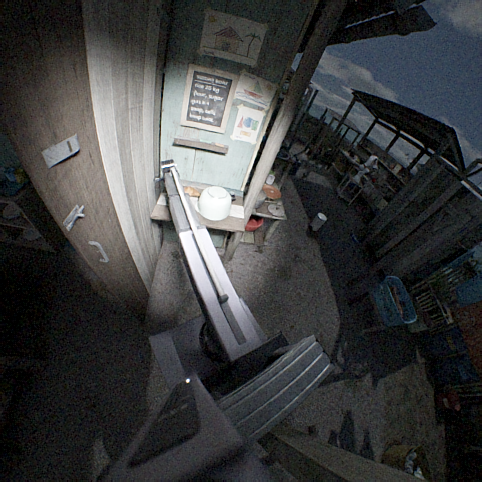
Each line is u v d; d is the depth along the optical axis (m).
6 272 0.939
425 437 1.105
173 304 1.474
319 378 0.344
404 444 1.049
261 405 0.284
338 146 5.561
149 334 1.246
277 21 0.520
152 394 0.978
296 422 1.112
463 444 1.051
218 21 0.510
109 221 0.613
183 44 0.578
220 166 1.209
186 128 0.959
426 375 1.695
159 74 0.643
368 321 2.027
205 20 0.500
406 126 2.794
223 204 1.045
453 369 1.493
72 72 0.219
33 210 0.923
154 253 1.475
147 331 1.254
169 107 0.837
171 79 0.712
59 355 0.851
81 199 0.409
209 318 0.413
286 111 0.810
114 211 0.643
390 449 0.989
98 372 0.917
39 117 0.193
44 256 1.202
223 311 0.418
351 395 1.357
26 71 0.133
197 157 1.134
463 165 1.846
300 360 0.362
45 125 0.213
